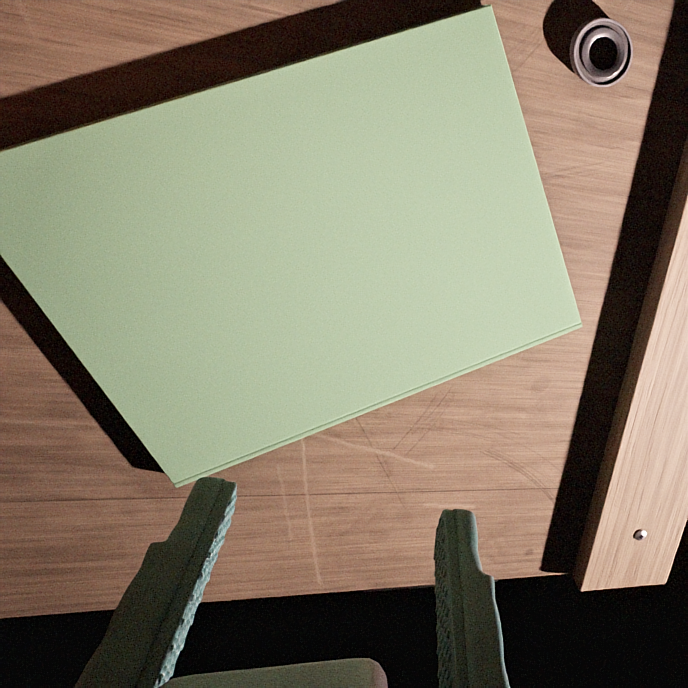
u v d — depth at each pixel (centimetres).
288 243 32.6
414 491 42.4
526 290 37.9
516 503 45.6
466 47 31.5
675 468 46.6
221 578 40.5
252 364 34.5
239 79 29.1
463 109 32.7
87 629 119.5
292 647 136.3
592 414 44.5
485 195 34.8
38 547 36.0
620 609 164.5
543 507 46.5
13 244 28.9
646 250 40.6
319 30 30.3
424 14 31.4
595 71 34.2
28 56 27.3
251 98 29.6
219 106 29.3
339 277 34.1
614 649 170.2
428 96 31.9
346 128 31.3
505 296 37.6
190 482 37.3
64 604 37.9
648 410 43.6
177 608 17.1
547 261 37.5
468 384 40.5
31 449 33.8
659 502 47.5
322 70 30.0
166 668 16.0
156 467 36.3
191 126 29.3
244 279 32.6
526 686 165.0
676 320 41.3
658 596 167.1
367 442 39.9
